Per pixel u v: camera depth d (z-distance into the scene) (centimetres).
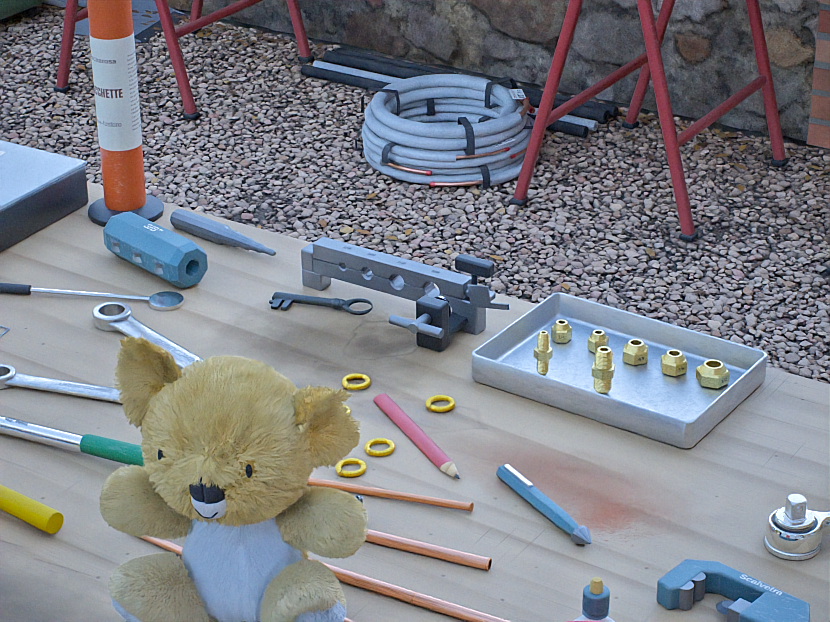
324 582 133.8
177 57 457.7
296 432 131.2
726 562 147.8
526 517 153.5
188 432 129.4
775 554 148.3
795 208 415.2
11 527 152.8
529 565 147.6
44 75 491.8
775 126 431.4
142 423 134.9
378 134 428.9
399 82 445.1
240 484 130.1
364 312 183.9
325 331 181.8
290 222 411.8
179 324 183.5
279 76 488.2
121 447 159.6
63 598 144.3
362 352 178.1
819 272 389.2
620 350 177.5
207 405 129.4
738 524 152.4
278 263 195.1
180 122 461.5
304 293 189.1
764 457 161.3
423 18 492.0
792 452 162.0
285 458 130.4
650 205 415.6
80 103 473.3
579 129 449.4
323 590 133.0
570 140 450.1
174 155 444.0
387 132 426.6
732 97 416.6
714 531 151.5
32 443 164.2
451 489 157.3
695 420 161.4
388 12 497.7
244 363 132.8
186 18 531.5
